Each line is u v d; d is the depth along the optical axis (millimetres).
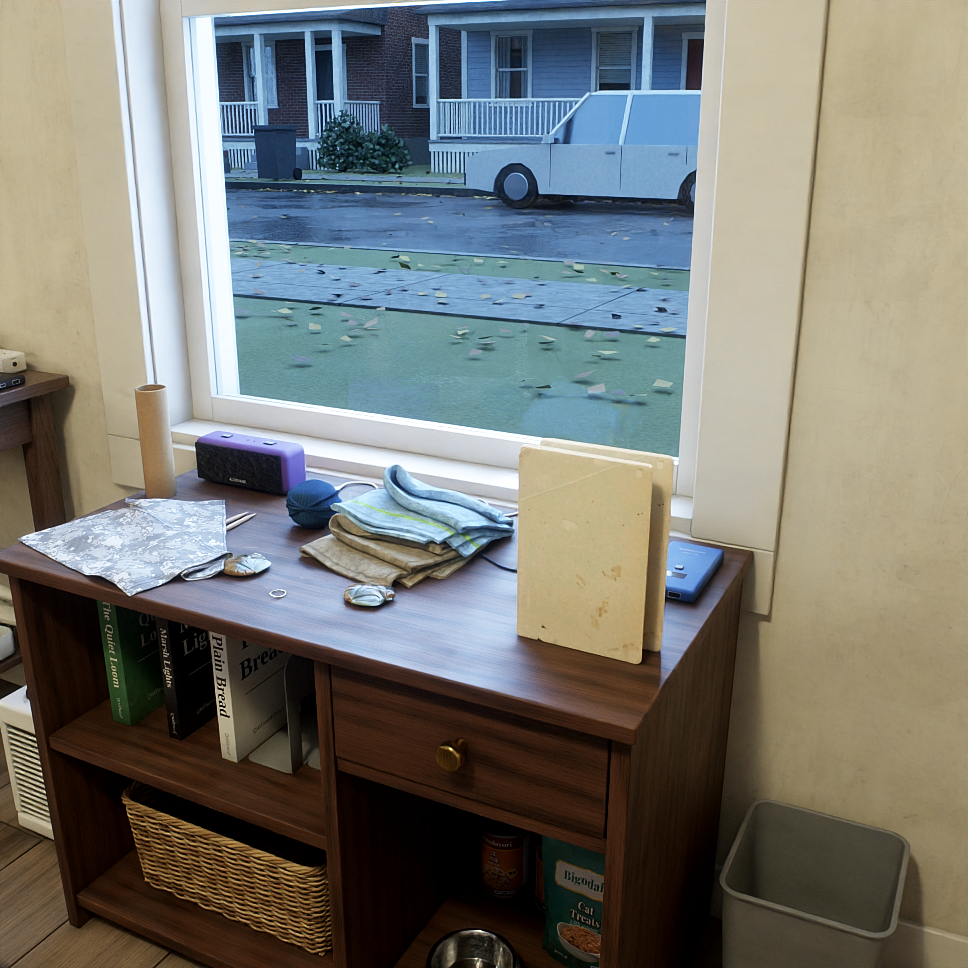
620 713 957
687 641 1090
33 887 1578
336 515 1297
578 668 1036
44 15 1612
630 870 1038
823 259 1200
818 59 1123
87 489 1890
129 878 1516
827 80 1141
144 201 1643
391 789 1282
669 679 1019
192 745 1376
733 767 1453
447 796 1094
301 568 1264
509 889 1480
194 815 1592
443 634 1103
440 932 1421
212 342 1773
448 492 1327
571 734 991
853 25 1113
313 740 1387
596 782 995
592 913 1308
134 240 1643
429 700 1059
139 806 1428
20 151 1720
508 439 1553
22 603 1323
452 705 1047
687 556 1262
